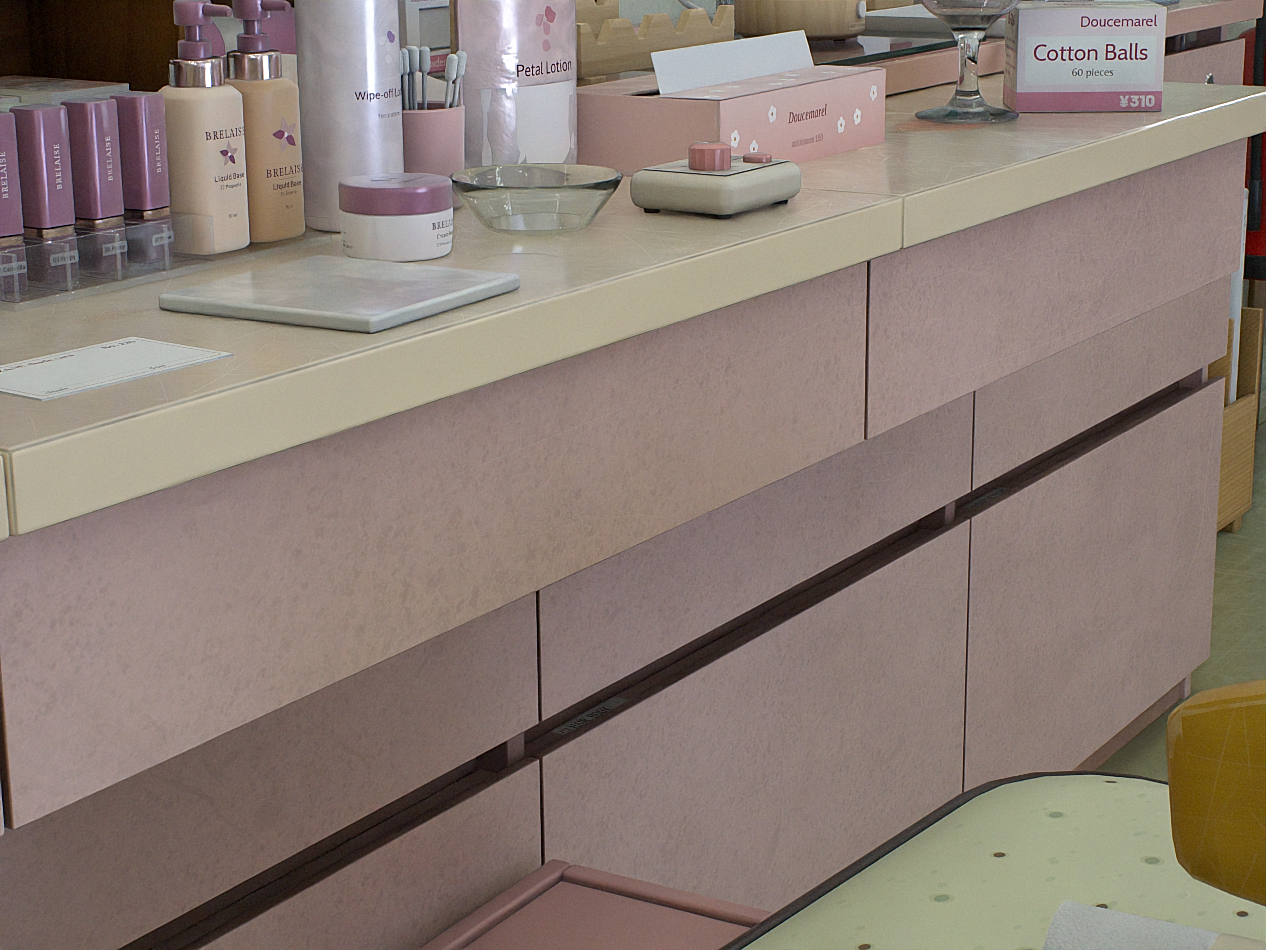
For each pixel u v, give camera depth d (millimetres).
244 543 891
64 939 1151
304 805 1293
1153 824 1158
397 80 1156
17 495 759
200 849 1226
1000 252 1440
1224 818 686
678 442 1149
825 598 1791
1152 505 2370
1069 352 2132
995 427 2015
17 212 985
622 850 1586
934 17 1936
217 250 1077
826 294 1258
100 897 1168
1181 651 2505
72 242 1013
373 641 966
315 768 1297
